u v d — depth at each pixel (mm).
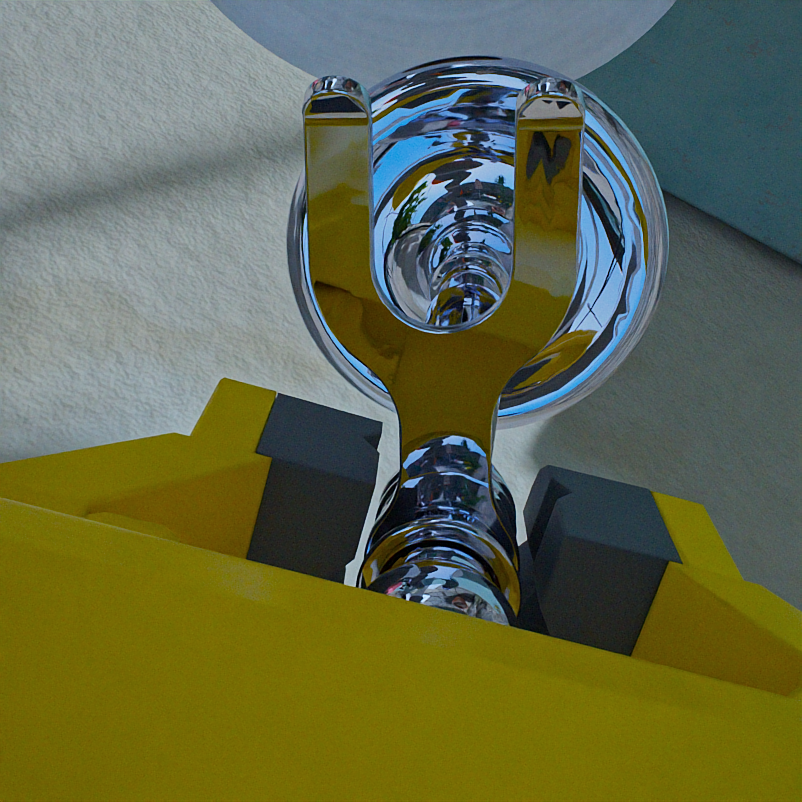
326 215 87
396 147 209
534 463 457
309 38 265
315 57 269
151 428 391
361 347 90
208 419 89
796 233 570
